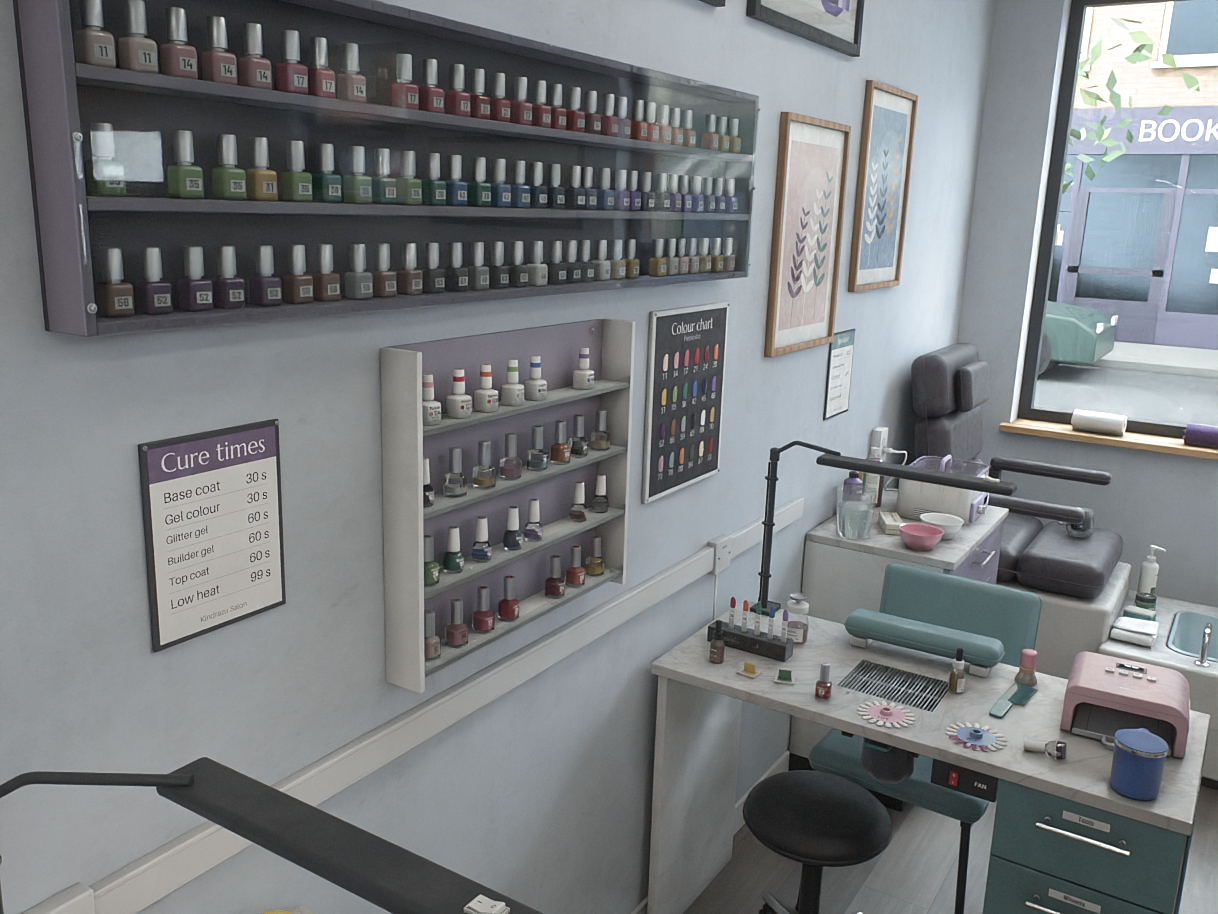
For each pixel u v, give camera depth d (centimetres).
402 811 177.3
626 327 203.2
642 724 248.7
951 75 379.0
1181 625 384.3
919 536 305.5
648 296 220.6
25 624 116.5
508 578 185.2
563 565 207.1
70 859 125.7
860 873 292.0
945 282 415.0
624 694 238.6
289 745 152.9
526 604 194.6
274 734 150.1
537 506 188.6
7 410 111.2
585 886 236.7
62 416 116.4
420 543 159.2
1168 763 205.1
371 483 159.0
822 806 239.1
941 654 243.9
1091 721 219.2
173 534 129.9
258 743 147.8
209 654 138.3
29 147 108.6
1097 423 421.3
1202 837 315.4
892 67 325.5
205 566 134.7
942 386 372.6
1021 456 439.9
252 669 144.8
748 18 239.7
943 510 333.8
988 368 440.7
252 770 147.7
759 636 248.7
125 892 130.3
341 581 156.7
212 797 98.9
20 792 119.1
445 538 174.8
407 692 173.6
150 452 125.4
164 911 138.6
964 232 427.6
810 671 240.1
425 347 163.5
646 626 242.8
